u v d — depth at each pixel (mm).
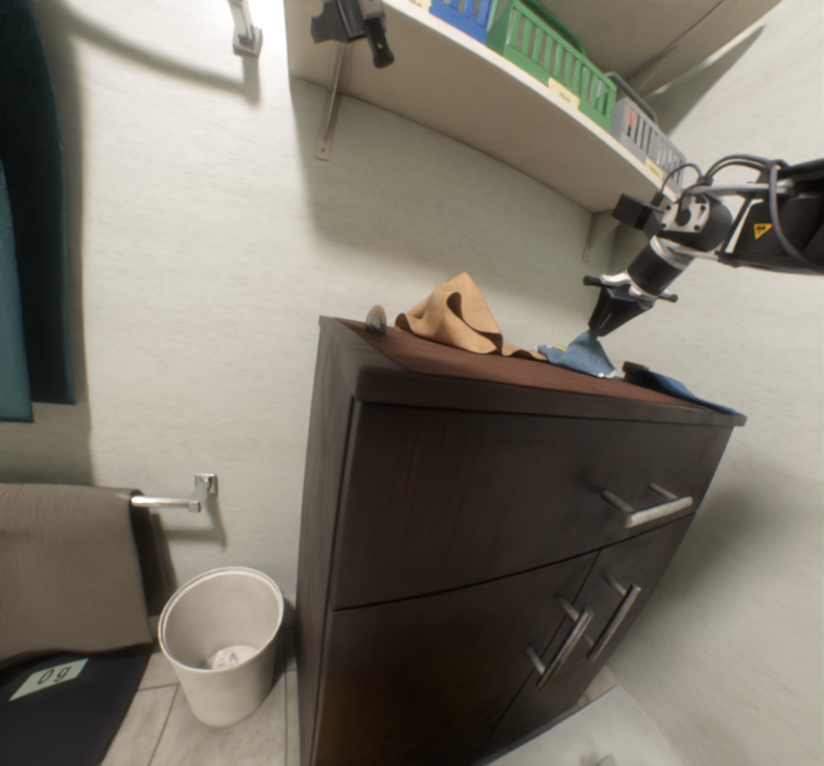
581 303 735
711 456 365
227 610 574
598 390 225
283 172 438
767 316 410
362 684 223
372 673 223
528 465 210
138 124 346
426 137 497
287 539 625
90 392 419
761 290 419
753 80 432
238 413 519
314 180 458
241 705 444
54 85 290
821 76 376
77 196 344
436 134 501
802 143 379
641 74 533
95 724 407
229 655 555
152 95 342
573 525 259
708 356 504
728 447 456
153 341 438
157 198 385
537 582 267
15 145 289
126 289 403
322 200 472
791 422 373
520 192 591
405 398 146
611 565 326
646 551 363
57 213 319
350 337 242
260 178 429
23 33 274
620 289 351
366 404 152
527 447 204
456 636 247
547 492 228
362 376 135
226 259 446
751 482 414
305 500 487
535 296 677
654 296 335
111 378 427
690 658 445
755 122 425
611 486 265
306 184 456
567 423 213
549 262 665
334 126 439
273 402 537
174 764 395
